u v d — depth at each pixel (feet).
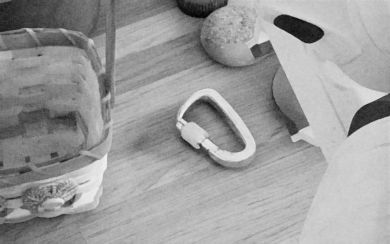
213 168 3.138
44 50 3.063
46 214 2.947
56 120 3.213
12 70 3.081
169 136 3.241
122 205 3.058
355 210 1.352
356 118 1.869
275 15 2.160
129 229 2.995
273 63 3.445
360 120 1.844
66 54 3.068
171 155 3.185
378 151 1.419
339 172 1.448
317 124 2.518
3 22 3.203
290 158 3.149
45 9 3.235
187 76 3.425
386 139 1.435
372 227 1.314
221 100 3.282
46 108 3.182
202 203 3.046
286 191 3.060
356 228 1.329
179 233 2.974
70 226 3.015
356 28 2.122
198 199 3.057
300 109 3.243
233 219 2.998
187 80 3.412
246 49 3.388
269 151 3.173
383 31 2.068
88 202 2.997
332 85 2.374
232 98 3.342
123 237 2.976
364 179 1.382
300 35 2.196
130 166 3.163
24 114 3.180
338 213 1.373
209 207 3.034
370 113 1.821
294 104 3.256
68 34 3.014
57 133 3.229
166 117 3.299
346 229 1.340
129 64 3.482
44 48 3.058
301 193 3.051
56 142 3.216
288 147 3.180
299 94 2.538
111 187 3.109
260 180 3.095
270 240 2.939
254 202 3.038
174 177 3.122
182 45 3.533
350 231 1.332
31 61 3.066
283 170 3.117
